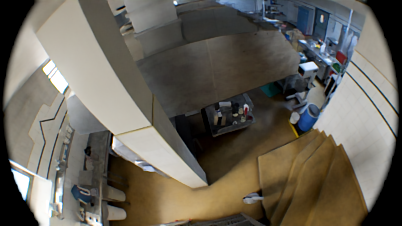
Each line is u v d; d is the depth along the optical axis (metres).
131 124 0.764
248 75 1.190
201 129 3.149
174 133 1.275
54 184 1.187
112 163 3.266
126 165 3.185
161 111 1.060
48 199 0.905
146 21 1.296
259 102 3.692
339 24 3.399
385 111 0.637
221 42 0.915
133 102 0.647
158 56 0.905
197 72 1.075
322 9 3.975
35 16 0.117
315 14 4.694
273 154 2.592
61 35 0.280
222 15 1.265
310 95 3.452
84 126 1.227
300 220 1.342
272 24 3.264
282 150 2.589
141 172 3.019
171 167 1.368
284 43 0.971
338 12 3.060
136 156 1.759
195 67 1.037
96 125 1.263
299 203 1.560
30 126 1.021
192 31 1.037
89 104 0.577
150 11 1.215
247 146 3.009
